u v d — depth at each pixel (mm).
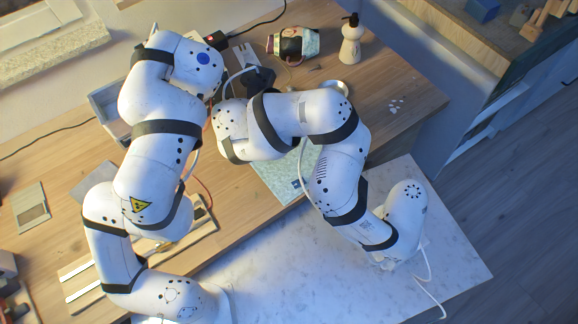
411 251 678
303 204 1021
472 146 1934
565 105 2036
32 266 908
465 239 952
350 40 1100
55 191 1009
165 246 885
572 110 2017
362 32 1084
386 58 1195
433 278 908
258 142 656
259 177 1001
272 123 632
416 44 1424
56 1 939
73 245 929
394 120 1073
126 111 510
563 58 1447
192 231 921
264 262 947
